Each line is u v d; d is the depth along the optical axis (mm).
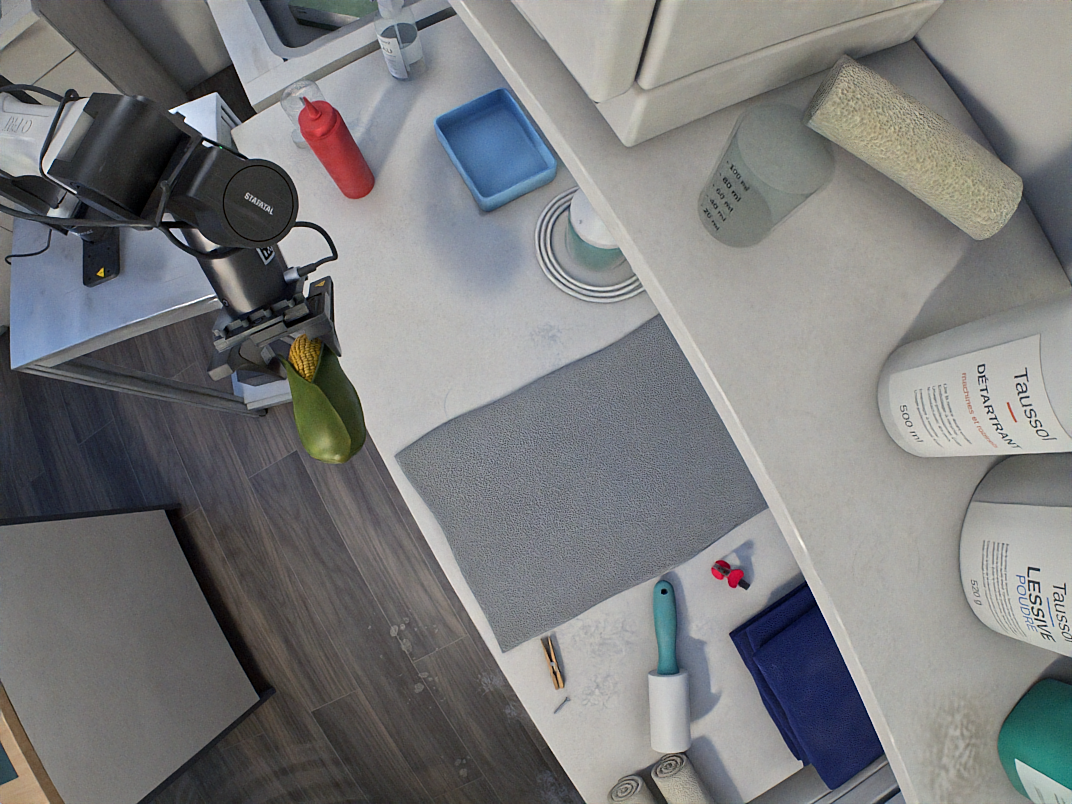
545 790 1487
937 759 269
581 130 304
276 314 375
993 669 274
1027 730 247
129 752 880
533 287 705
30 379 1597
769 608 657
